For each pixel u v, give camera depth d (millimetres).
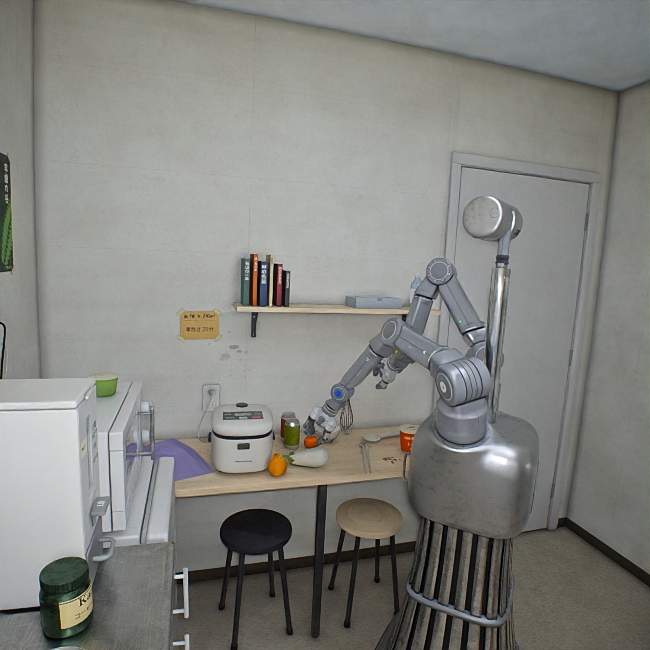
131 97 1717
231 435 1613
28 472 764
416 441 1308
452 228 2159
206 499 2038
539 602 2030
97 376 1240
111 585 878
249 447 1623
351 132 1972
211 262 1893
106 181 1738
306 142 1926
